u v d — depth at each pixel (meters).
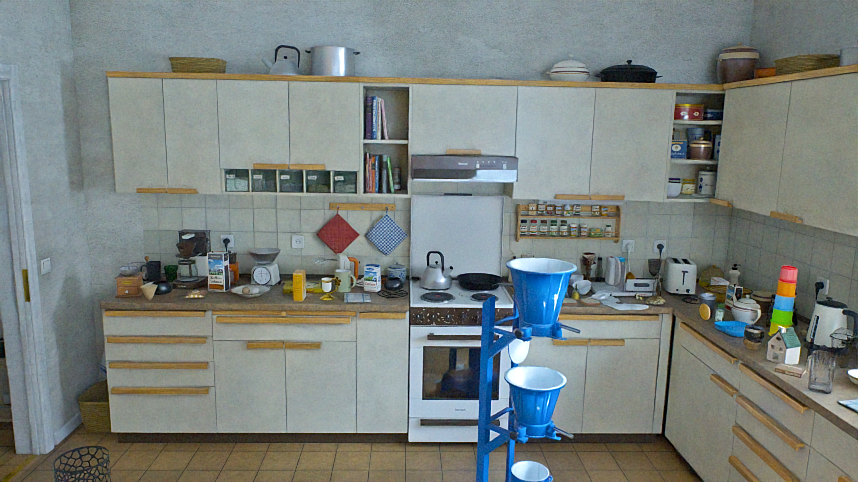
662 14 3.739
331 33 3.697
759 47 3.681
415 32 3.712
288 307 3.363
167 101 3.418
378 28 3.701
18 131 3.144
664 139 3.544
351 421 3.515
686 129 3.850
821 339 2.745
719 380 2.914
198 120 3.442
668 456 3.531
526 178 3.559
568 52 3.761
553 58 3.765
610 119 3.514
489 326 2.528
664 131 3.536
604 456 3.518
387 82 3.426
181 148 3.466
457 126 3.493
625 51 3.771
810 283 3.189
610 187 3.584
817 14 3.163
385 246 3.893
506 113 3.489
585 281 3.699
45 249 3.414
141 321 3.371
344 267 3.749
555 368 3.497
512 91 3.468
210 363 3.426
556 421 3.556
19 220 3.193
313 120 3.462
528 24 3.725
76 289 3.742
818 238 3.131
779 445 2.484
